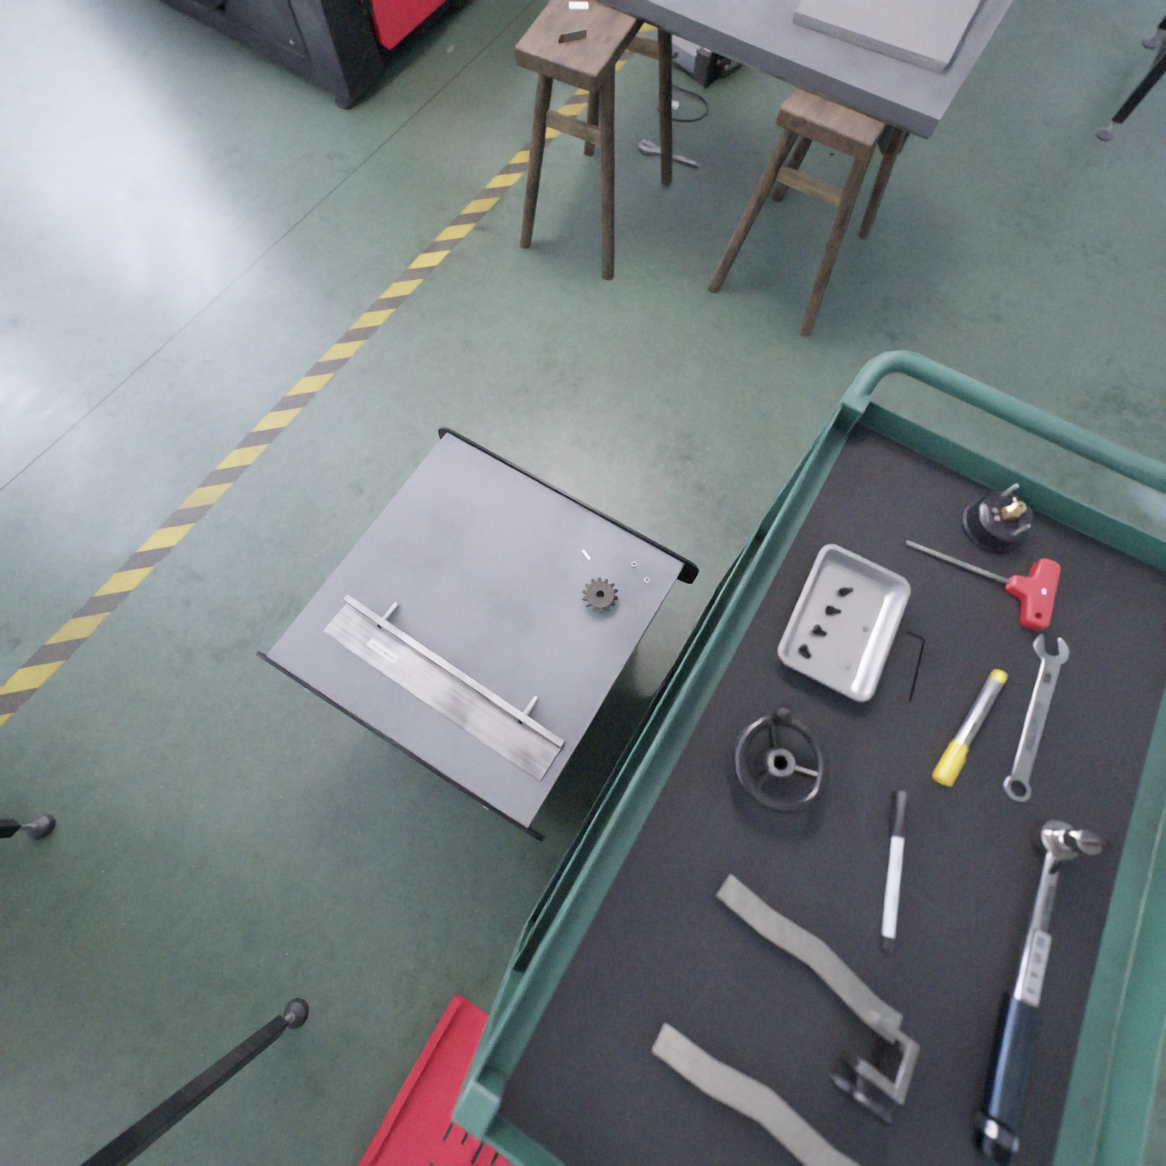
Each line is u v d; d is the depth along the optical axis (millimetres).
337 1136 1167
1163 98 2327
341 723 1427
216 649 1474
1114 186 2163
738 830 608
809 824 613
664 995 557
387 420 1716
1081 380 1869
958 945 582
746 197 2082
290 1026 1210
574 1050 540
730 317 1897
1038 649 682
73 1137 1156
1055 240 2067
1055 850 594
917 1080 544
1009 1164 507
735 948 572
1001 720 658
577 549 1115
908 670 673
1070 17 2477
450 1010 1078
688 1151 519
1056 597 711
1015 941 585
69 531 1562
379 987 1250
